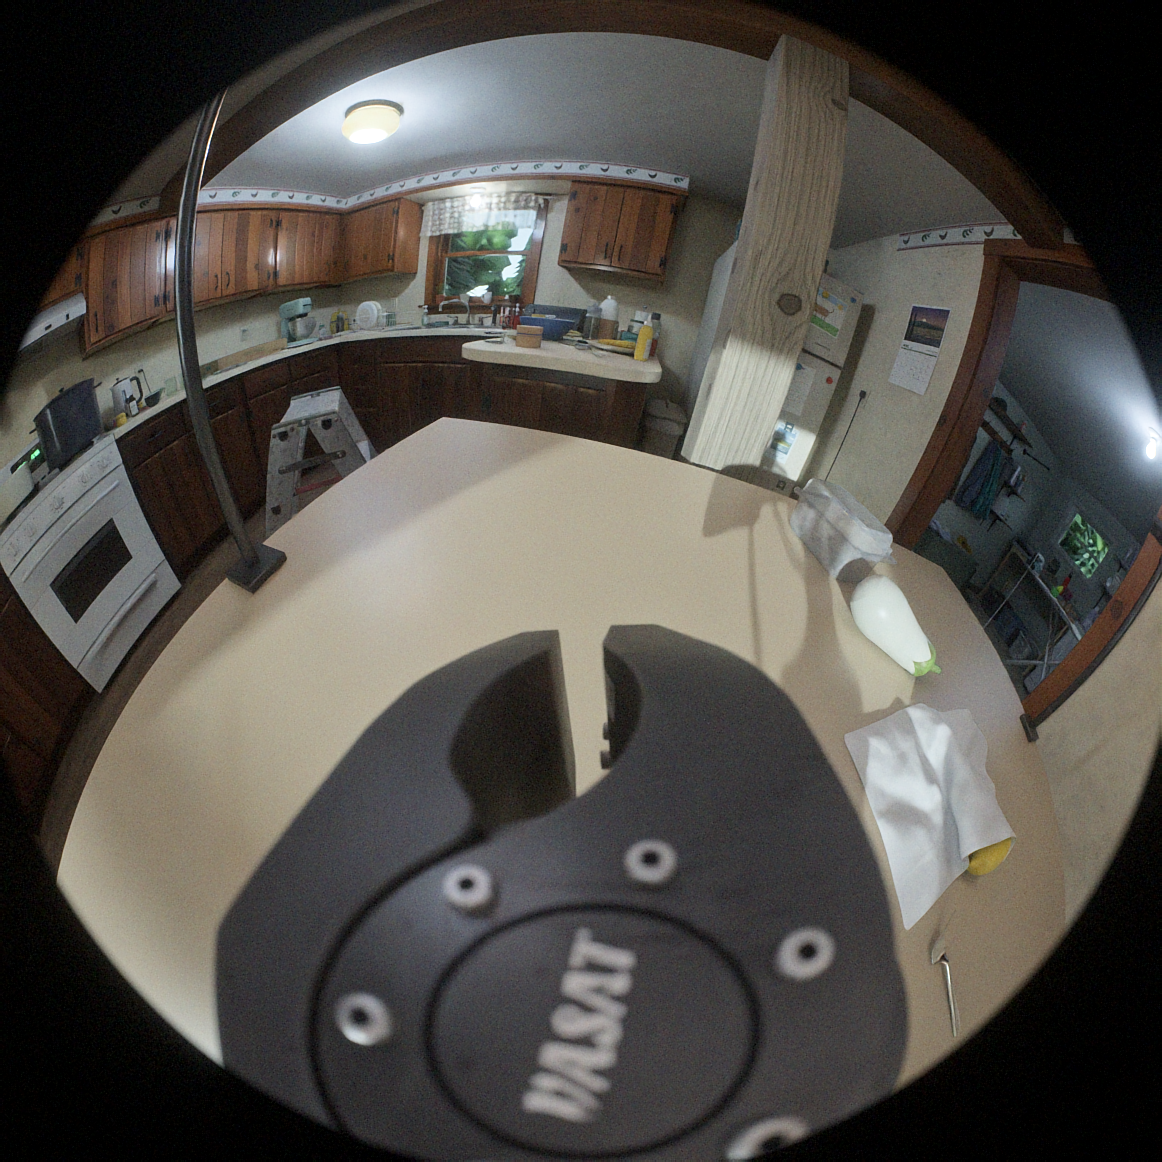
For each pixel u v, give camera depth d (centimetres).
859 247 92.2
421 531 36.5
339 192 94.5
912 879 11.9
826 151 17.3
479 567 33.6
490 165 101.5
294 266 111.4
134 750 9.6
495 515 40.7
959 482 184.8
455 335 165.0
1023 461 133.6
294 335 142.4
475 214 142.1
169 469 79.8
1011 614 185.4
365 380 186.2
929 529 201.5
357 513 37.4
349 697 21.1
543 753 8.0
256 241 72.5
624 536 41.3
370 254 143.2
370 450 119.6
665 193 109.1
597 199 117.3
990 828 9.5
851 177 41.1
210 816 10.6
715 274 145.8
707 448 69.5
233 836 10.6
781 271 40.9
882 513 107.2
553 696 8.5
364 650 24.3
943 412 67.6
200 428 15.7
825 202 26.7
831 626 34.9
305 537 32.8
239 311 106.7
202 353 95.9
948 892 9.4
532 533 39.0
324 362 162.1
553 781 8.5
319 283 141.1
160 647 75.9
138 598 69.0
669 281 167.9
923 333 68.9
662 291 173.7
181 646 18.4
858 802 18.8
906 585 47.0
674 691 5.2
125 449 50.4
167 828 7.7
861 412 121.7
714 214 127.2
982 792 12.8
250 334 121.5
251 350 116.5
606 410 88.0
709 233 138.0
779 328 48.9
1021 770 16.3
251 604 24.5
